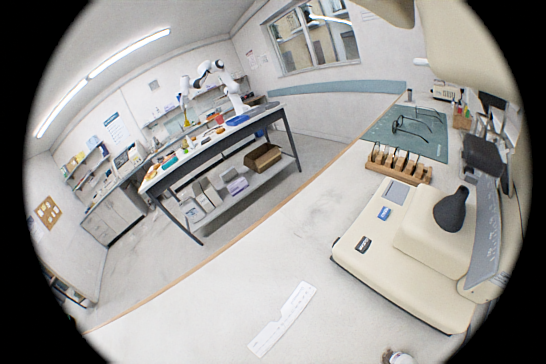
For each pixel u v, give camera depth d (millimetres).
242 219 1618
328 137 2420
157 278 1161
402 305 112
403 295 111
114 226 1853
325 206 344
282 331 158
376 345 94
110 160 1969
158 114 2327
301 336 146
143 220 2248
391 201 227
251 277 255
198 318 191
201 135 1574
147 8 613
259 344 143
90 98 1237
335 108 1976
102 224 1659
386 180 269
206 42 2360
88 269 954
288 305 194
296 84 2252
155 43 1435
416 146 380
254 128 1409
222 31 2325
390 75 1106
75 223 1150
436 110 523
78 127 1253
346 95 1705
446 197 111
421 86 904
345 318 150
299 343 136
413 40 680
